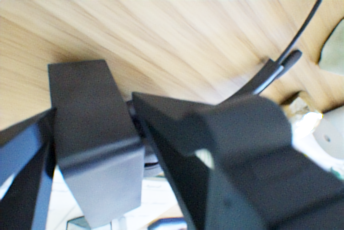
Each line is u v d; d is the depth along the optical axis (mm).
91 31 122
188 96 185
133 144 87
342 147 240
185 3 123
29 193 66
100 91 107
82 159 78
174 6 123
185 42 143
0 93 138
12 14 106
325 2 146
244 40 154
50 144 81
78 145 80
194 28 137
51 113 87
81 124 89
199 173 75
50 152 79
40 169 72
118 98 106
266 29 151
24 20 109
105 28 123
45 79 138
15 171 56
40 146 72
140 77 156
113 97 106
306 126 217
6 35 113
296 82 209
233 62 168
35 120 73
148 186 288
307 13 150
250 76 185
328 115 255
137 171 100
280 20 149
